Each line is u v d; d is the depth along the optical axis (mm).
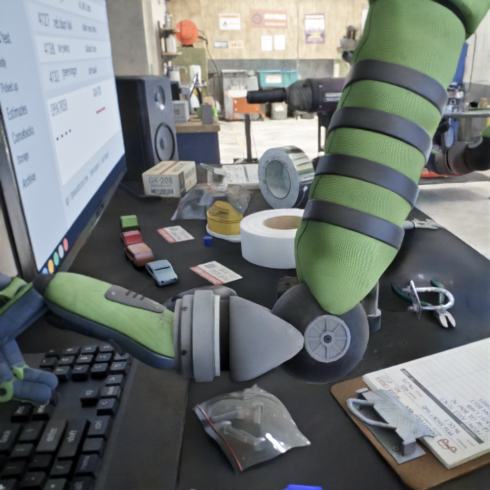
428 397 488
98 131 896
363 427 454
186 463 419
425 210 4770
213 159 3293
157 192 1173
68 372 500
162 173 1163
